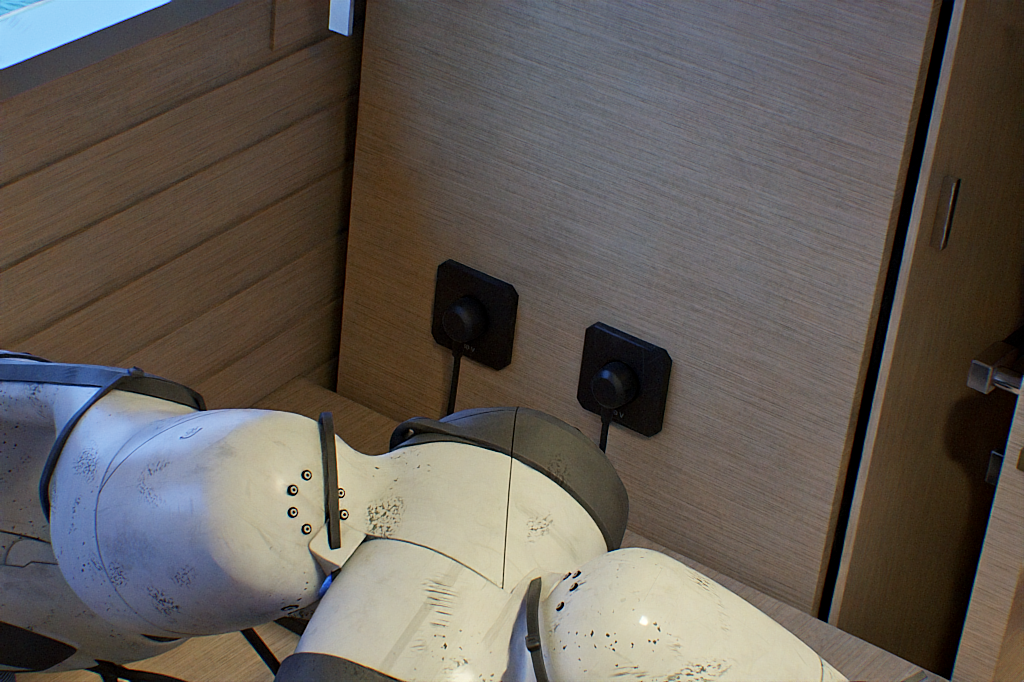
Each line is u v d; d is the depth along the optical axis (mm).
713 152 1872
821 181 1821
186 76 1902
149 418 1175
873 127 1777
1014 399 2143
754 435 1945
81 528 1137
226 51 1940
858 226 1815
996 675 1876
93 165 1822
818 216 1834
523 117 1974
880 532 1970
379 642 1024
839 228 1826
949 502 2096
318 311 2207
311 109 2087
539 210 1998
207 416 1113
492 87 1982
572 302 2011
